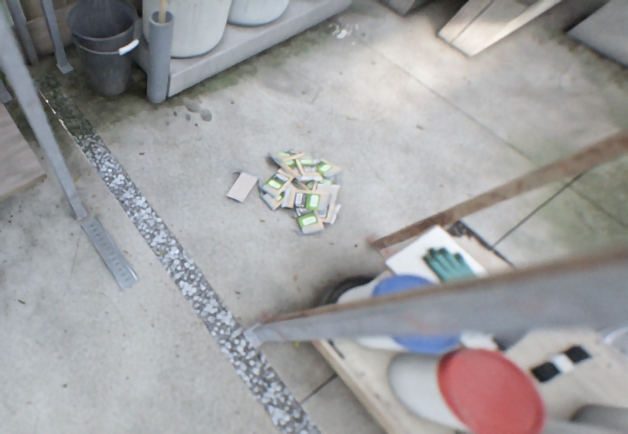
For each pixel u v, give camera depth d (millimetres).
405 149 1061
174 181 1029
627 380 575
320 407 760
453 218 697
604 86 1156
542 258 899
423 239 689
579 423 536
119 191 1024
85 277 904
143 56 1176
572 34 1254
